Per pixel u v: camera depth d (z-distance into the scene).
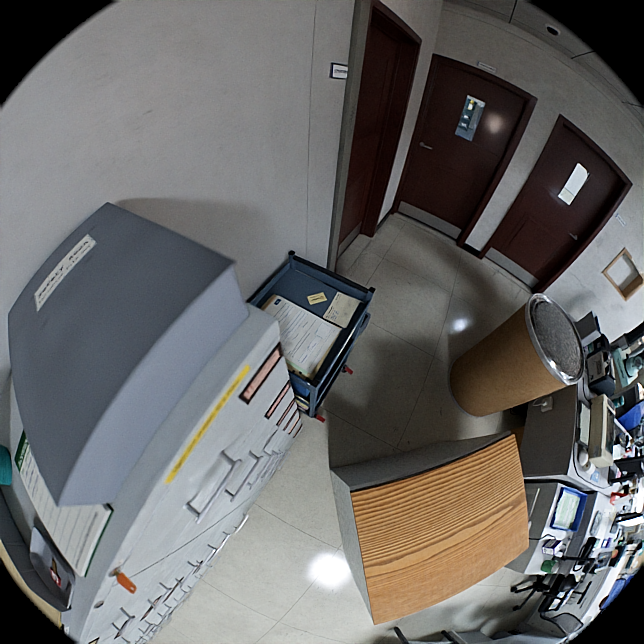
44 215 0.156
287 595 0.884
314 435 1.451
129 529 0.121
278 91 0.408
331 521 1.182
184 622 0.589
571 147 0.815
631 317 1.189
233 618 0.715
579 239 1.399
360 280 2.092
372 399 1.586
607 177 0.683
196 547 0.385
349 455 1.398
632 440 0.571
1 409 0.122
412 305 1.997
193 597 0.761
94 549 0.092
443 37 0.649
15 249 0.125
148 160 0.286
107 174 0.230
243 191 0.572
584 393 0.833
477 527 0.564
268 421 0.432
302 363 0.807
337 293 0.978
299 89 0.452
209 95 0.283
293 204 0.832
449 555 0.518
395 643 0.602
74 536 0.086
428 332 1.873
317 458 1.380
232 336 0.226
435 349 1.800
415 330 1.874
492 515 0.581
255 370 0.251
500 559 0.469
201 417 0.186
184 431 0.178
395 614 0.398
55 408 0.101
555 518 0.568
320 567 1.015
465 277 2.243
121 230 0.199
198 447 0.201
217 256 0.176
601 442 0.569
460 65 0.840
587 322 0.950
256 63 0.289
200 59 0.193
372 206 2.076
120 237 0.193
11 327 0.125
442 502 0.628
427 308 1.994
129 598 0.118
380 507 0.627
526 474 0.949
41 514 0.077
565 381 0.739
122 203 0.293
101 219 0.217
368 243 2.356
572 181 2.288
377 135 1.400
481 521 0.575
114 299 0.152
